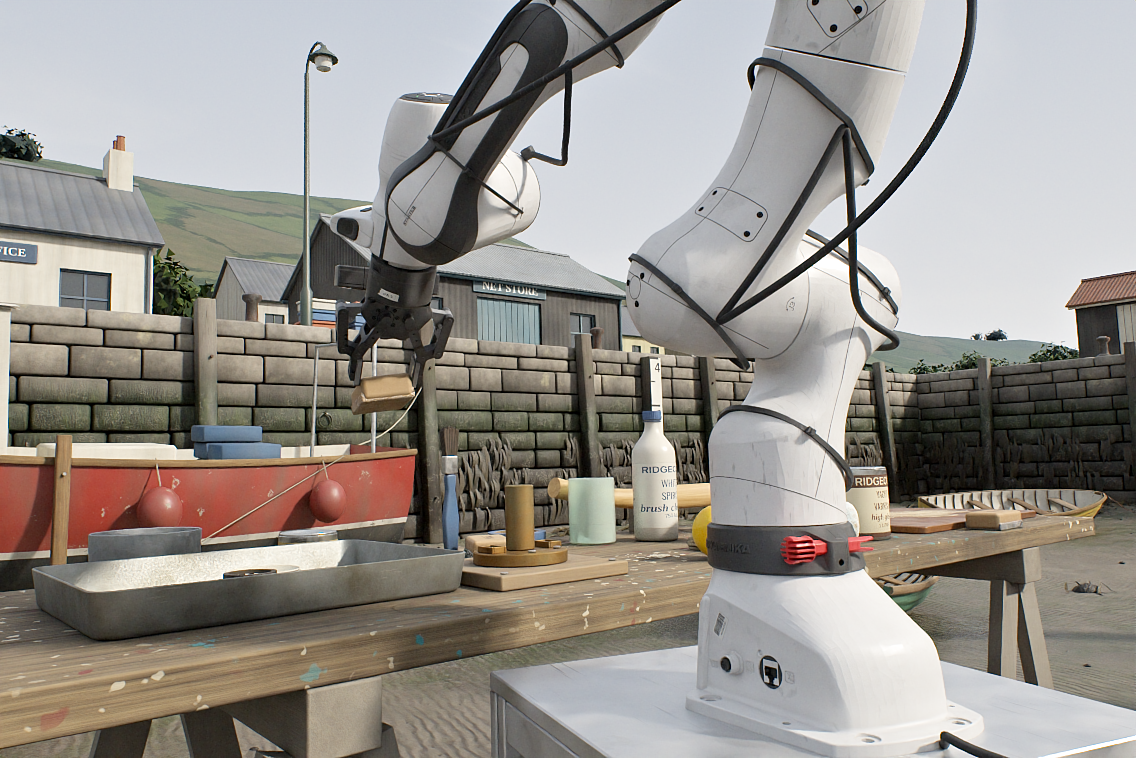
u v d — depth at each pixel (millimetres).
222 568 1096
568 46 717
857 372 709
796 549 629
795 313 683
